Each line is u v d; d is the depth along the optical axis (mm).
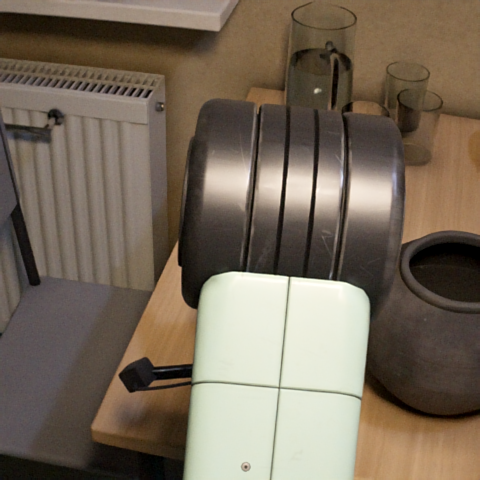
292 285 413
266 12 1558
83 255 1790
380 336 955
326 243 409
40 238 1796
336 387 407
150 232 1727
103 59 1678
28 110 1629
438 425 1020
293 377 407
